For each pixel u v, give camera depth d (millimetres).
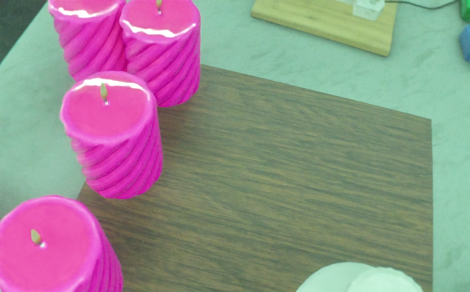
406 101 465
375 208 388
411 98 468
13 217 266
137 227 362
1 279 245
